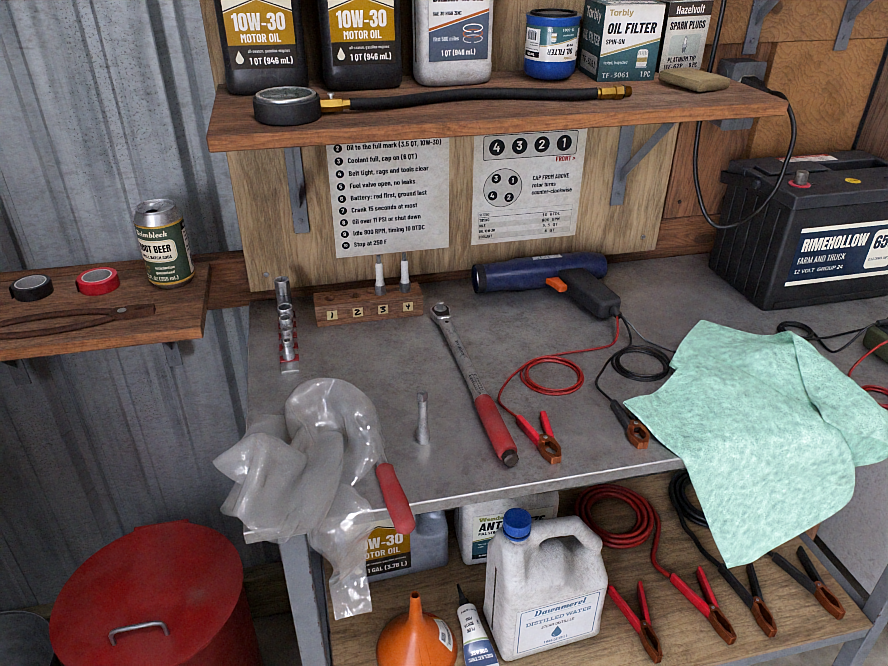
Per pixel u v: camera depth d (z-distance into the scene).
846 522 1.632
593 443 0.831
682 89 0.913
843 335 1.041
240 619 1.185
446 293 1.147
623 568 1.334
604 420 0.868
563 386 0.929
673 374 0.926
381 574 1.290
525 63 0.944
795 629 1.224
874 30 1.112
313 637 0.879
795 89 1.136
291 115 0.749
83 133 0.973
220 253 1.106
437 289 1.159
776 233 1.045
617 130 1.102
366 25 0.853
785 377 0.917
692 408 0.874
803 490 0.875
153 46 0.935
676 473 1.556
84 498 1.317
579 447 0.825
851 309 1.108
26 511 1.302
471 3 0.869
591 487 1.490
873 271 1.108
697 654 1.182
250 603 1.531
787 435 0.836
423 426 0.814
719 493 0.845
